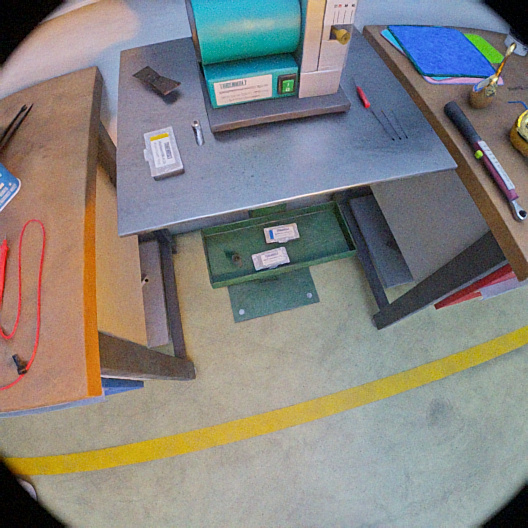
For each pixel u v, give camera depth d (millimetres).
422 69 622
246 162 448
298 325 1296
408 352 1252
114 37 611
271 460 1085
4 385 358
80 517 963
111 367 535
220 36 366
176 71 542
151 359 752
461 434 1114
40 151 527
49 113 572
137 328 859
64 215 468
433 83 613
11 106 592
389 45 675
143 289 1162
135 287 922
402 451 1095
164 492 1029
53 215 468
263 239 831
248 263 801
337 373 1218
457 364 1229
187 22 631
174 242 1388
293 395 1182
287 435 1122
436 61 634
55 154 523
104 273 728
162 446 1096
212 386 1193
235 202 419
